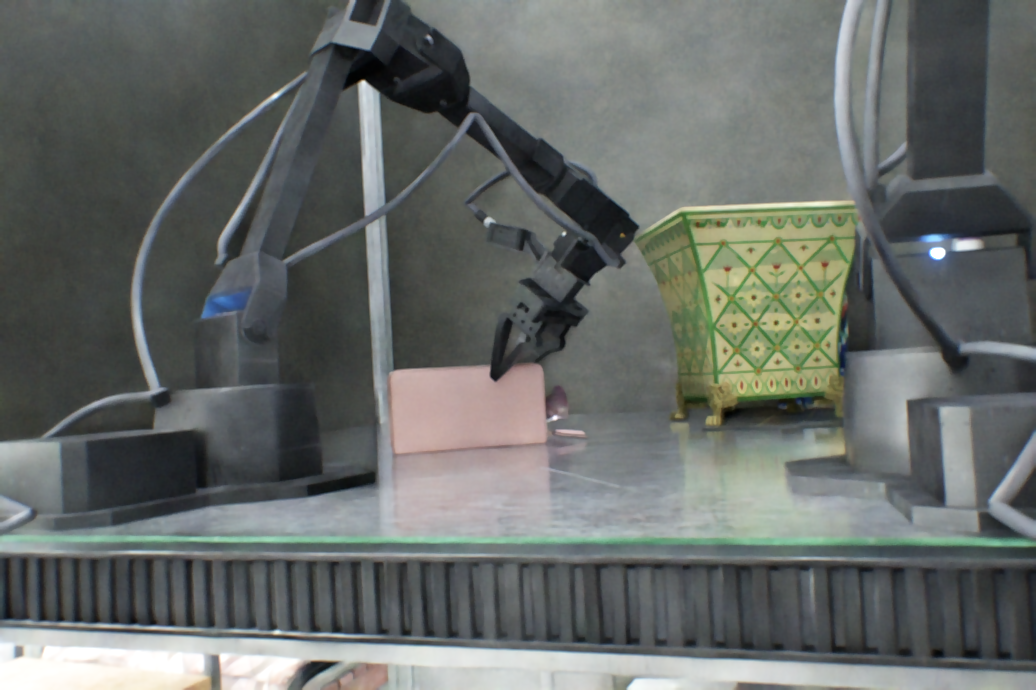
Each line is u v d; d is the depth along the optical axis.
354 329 1.824
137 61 1.316
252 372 0.761
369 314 1.883
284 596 0.500
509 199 1.824
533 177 1.007
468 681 2.572
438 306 1.870
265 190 0.841
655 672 0.476
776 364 1.240
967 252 0.604
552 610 0.456
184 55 1.410
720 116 1.696
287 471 0.752
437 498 0.664
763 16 1.674
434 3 1.880
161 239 1.338
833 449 0.850
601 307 1.763
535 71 1.810
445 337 1.864
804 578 0.418
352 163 1.859
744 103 1.683
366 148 1.893
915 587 0.401
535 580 0.455
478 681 2.562
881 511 0.505
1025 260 0.602
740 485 0.642
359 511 0.621
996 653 0.391
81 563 0.544
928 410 0.479
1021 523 0.404
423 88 0.921
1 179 1.094
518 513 0.572
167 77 1.371
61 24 1.193
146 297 1.302
